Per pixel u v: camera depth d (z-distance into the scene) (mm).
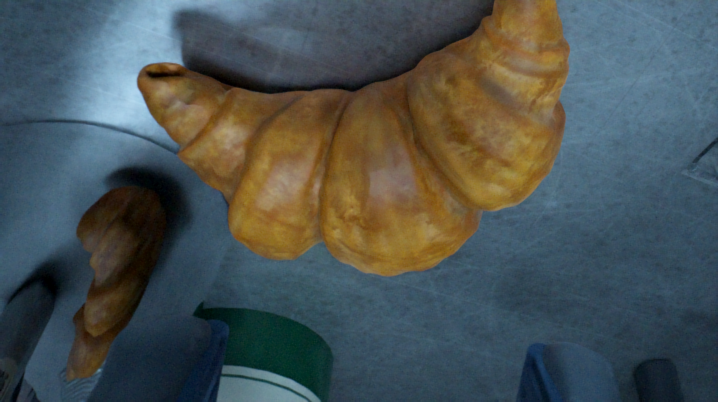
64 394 188
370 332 327
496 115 199
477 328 333
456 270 305
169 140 246
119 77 228
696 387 388
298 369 303
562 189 281
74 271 205
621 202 289
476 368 354
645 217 296
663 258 315
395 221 203
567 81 248
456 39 232
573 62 243
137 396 80
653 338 354
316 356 317
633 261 314
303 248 216
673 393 352
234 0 215
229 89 226
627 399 388
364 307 315
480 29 211
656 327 348
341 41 228
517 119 201
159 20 217
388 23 226
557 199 284
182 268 235
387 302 314
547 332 341
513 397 375
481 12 227
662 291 330
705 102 260
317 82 237
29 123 234
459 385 363
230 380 282
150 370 84
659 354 363
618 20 234
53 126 233
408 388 359
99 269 210
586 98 253
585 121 260
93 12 213
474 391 368
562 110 225
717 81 254
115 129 241
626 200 289
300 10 220
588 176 278
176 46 223
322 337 325
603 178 279
